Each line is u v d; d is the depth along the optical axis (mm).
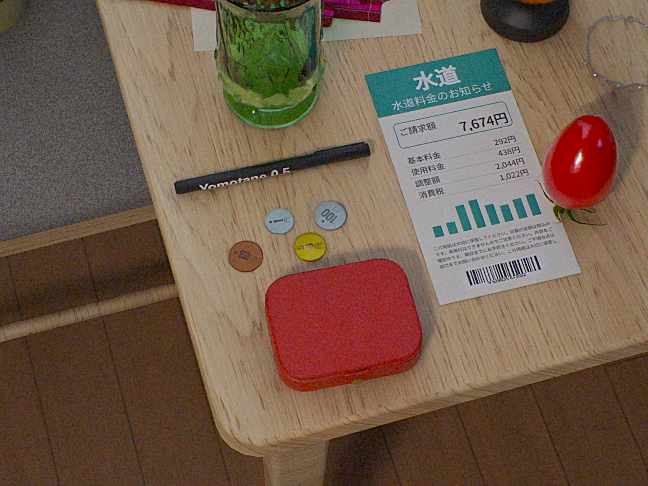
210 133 1054
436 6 1110
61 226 1343
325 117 1062
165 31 1095
